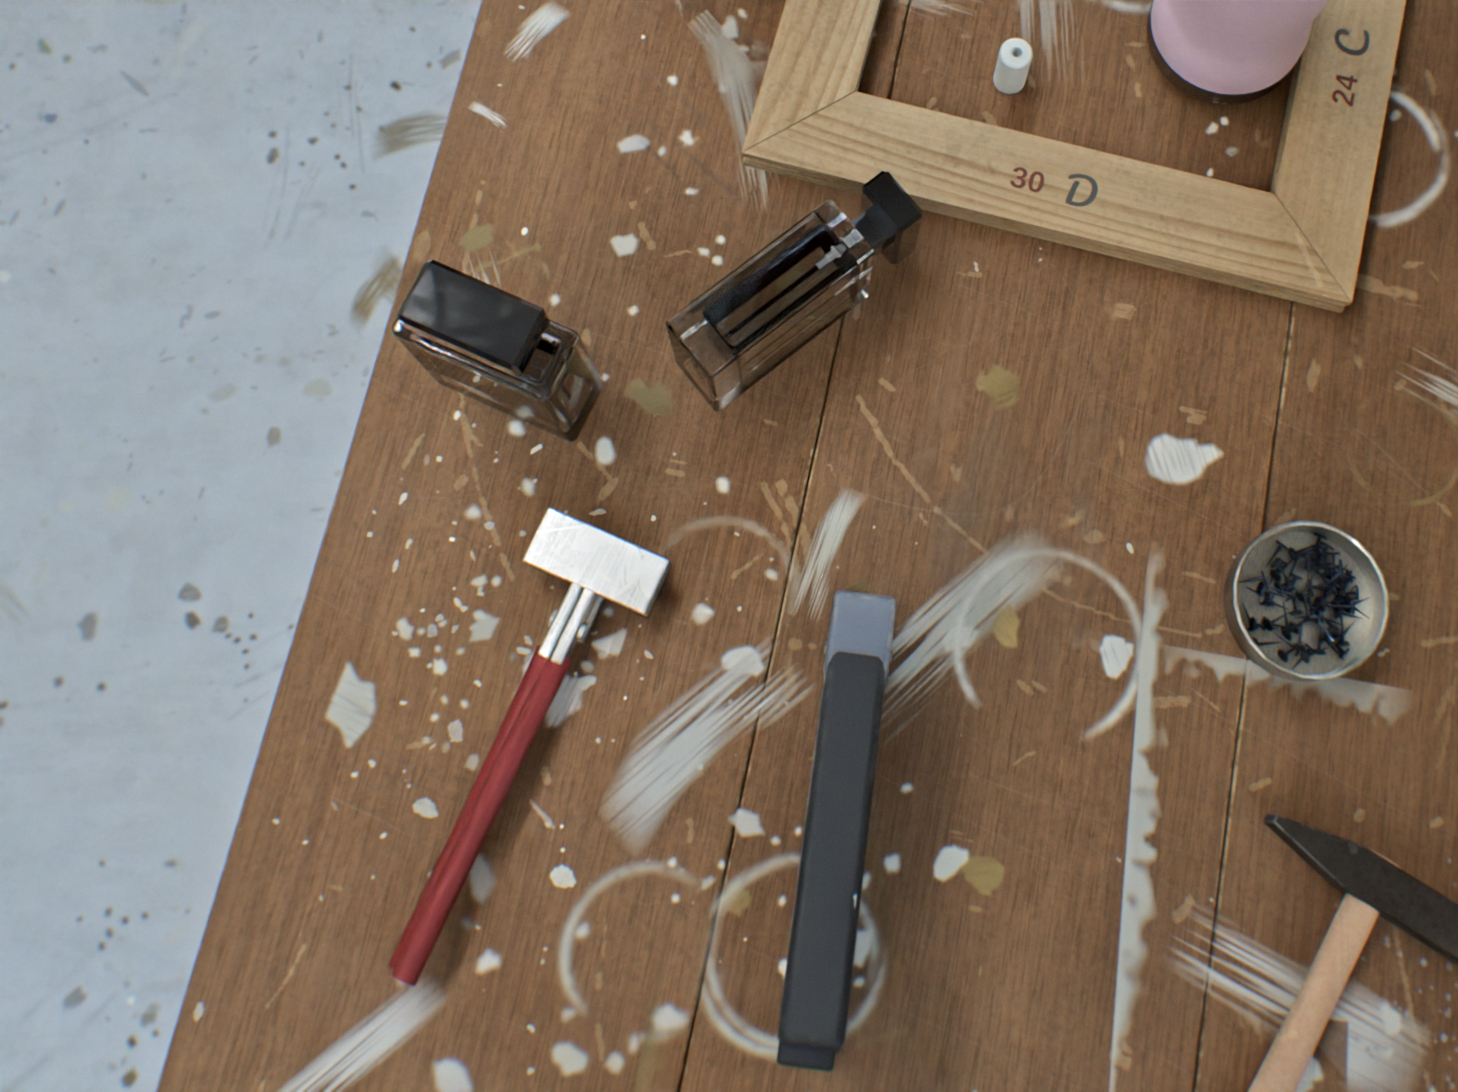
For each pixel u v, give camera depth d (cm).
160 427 170.9
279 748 78.4
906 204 80.2
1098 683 80.2
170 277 175.5
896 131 86.2
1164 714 79.9
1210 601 81.5
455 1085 74.5
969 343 84.9
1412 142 88.7
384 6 185.0
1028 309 85.5
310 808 77.7
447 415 83.1
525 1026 75.3
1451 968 77.0
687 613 80.7
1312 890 77.8
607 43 89.2
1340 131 86.9
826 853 66.6
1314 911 77.6
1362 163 86.4
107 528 167.9
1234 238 85.0
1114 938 77.0
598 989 75.8
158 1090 74.2
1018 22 90.2
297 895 76.6
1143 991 76.4
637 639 80.3
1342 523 82.8
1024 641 80.7
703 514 82.1
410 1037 75.1
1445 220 87.5
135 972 156.3
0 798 160.4
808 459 83.0
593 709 79.3
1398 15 88.9
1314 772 79.3
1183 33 84.0
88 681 163.6
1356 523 82.8
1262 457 83.6
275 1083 74.4
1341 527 82.7
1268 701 80.2
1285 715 80.0
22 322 173.7
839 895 65.7
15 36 182.8
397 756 78.4
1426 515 83.0
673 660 80.0
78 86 181.3
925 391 84.1
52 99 180.8
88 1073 153.8
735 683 79.8
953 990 76.2
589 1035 75.3
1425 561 82.4
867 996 76.0
